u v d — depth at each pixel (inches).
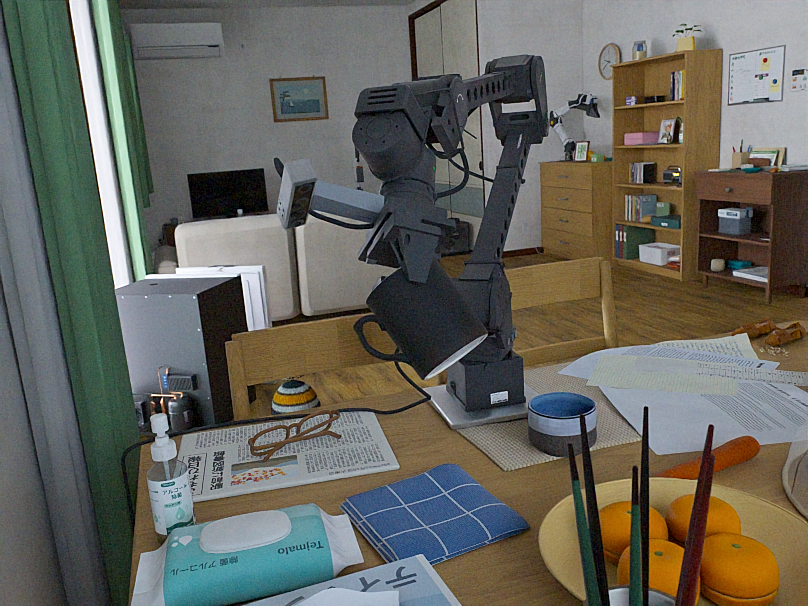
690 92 179.30
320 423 36.29
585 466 15.68
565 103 240.42
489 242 39.71
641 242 212.60
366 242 28.54
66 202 49.96
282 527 25.35
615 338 66.22
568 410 35.27
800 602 22.01
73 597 58.86
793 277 161.55
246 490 32.21
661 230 211.34
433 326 25.54
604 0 223.53
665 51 200.31
